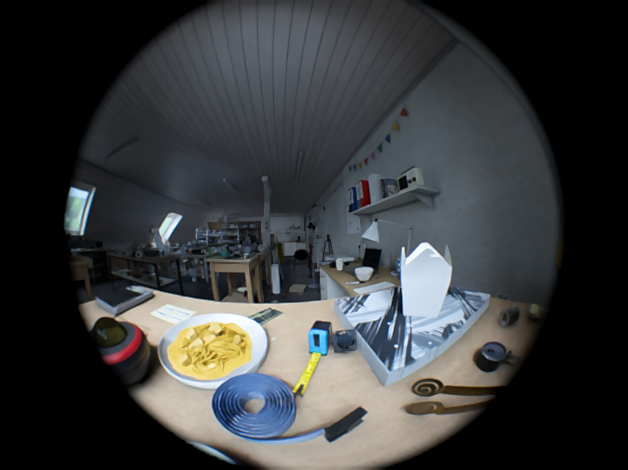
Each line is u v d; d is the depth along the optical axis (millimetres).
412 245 1152
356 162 2186
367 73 751
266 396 99
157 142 1035
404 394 86
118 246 1644
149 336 122
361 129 1593
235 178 2903
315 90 1000
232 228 5346
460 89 357
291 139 1815
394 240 1416
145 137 817
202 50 302
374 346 182
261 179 3158
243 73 681
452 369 86
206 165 2095
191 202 4150
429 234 957
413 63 506
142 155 1072
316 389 128
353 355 203
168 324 200
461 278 625
